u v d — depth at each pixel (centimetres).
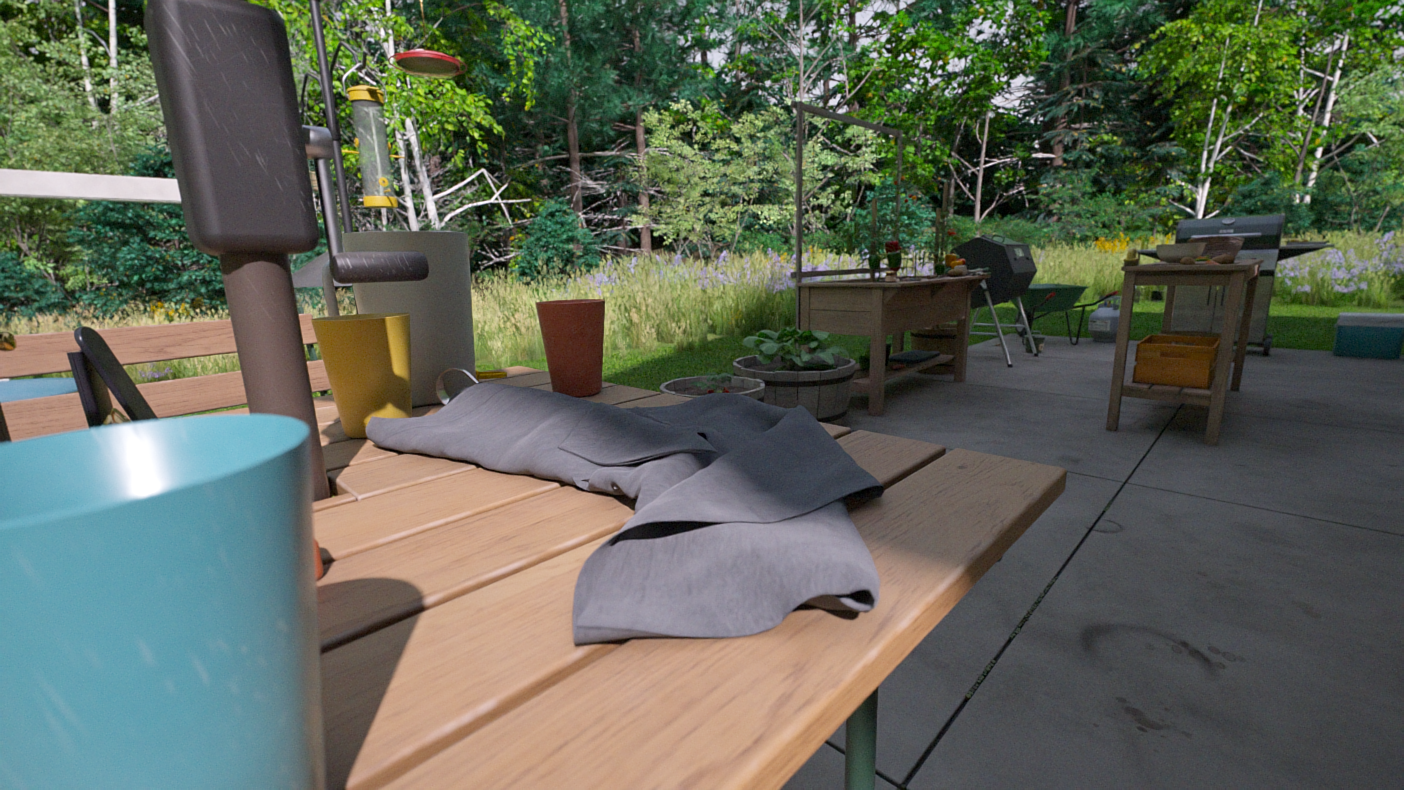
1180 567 170.9
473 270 2003.7
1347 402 344.2
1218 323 511.1
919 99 2152.8
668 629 24.9
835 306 352.9
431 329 69.1
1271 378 413.1
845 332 351.2
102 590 11.0
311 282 161.4
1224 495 219.8
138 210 798.9
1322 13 1774.3
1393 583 159.6
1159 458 261.0
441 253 68.4
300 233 39.1
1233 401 354.2
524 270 1361.2
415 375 69.5
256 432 17.5
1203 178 1893.8
